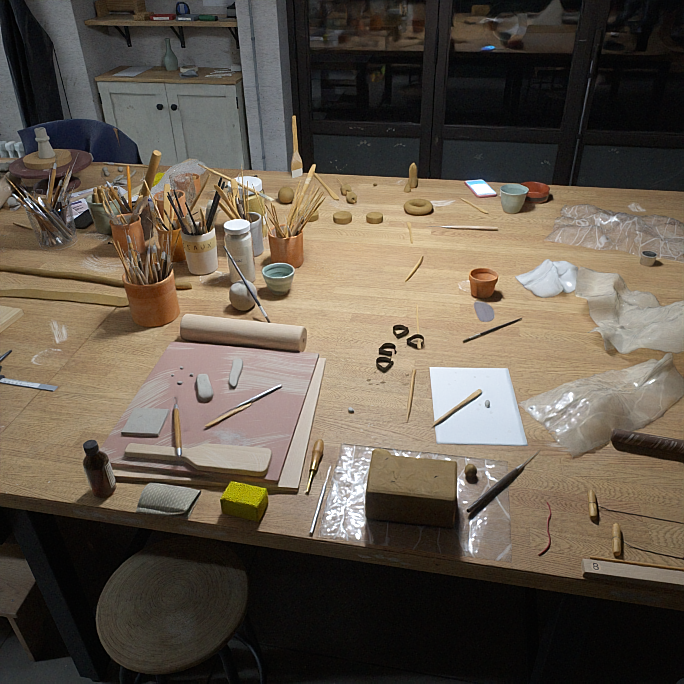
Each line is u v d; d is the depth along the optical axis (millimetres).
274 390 1391
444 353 1524
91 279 1837
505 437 1285
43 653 1776
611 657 1734
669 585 994
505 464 1225
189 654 1191
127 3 3545
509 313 1662
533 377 1442
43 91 3549
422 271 1856
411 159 3646
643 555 1052
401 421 1331
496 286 1777
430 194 2327
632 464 1219
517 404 1368
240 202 1841
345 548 1086
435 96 3413
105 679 1713
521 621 1824
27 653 1737
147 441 1268
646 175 3448
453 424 1320
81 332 1630
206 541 1399
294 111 3597
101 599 1289
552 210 2189
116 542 2078
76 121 2801
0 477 1225
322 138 3678
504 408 1356
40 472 1234
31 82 3477
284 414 1326
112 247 2025
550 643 1222
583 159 3465
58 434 1321
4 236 2109
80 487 1200
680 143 3310
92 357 1541
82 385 1452
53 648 1787
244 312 1693
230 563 1352
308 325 1636
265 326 1520
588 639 1777
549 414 1315
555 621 1184
